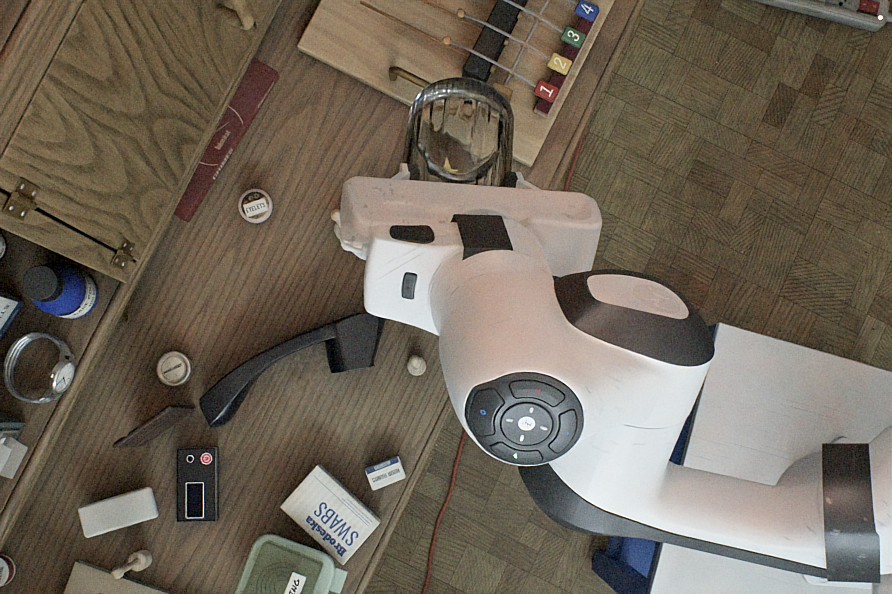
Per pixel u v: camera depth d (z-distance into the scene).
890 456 0.746
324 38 1.323
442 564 1.956
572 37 1.284
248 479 1.292
